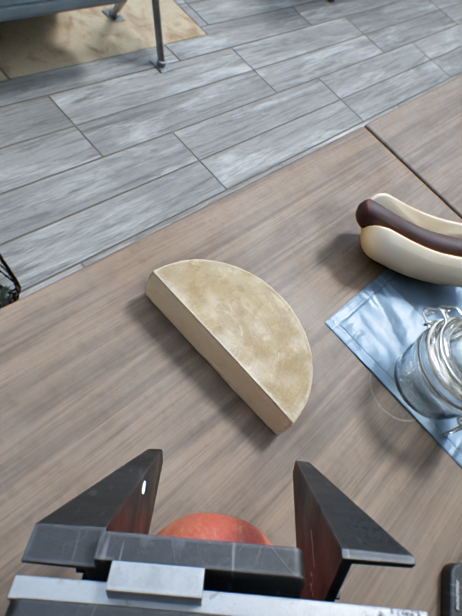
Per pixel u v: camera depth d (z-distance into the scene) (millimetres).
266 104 1948
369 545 128
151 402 303
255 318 325
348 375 364
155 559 115
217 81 1917
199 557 116
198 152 1681
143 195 1504
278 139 1864
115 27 1862
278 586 118
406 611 114
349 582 290
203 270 330
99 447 280
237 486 295
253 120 1870
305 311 380
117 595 111
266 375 307
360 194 476
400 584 300
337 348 373
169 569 114
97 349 308
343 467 325
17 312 303
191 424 305
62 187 1416
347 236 439
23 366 288
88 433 282
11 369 285
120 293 333
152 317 333
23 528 249
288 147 1860
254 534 220
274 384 306
